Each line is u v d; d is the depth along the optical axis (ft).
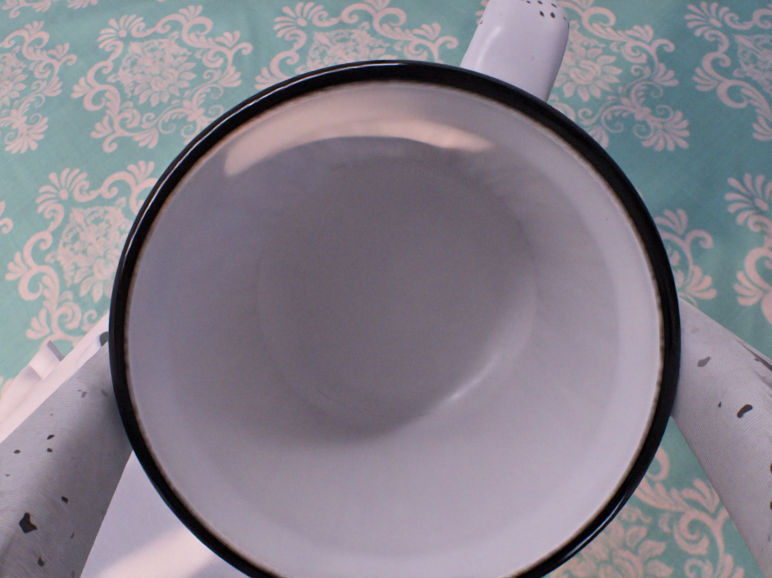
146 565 0.492
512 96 0.248
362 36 1.001
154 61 1.035
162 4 1.099
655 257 0.256
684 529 0.644
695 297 0.753
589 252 0.305
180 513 0.283
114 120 0.987
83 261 0.877
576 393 0.344
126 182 0.929
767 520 0.200
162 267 0.282
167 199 0.260
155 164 0.937
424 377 0.513
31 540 0.202
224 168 0.273
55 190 0.941
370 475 0.411
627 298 0.280
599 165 0.251
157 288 0.284
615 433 0.288
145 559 0.494
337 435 0.463
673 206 0.810
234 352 0.406
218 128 0.254
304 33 1.019
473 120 0.269
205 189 0.276
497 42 0.268
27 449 0.231
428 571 0.303
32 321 0.845
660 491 0.664
